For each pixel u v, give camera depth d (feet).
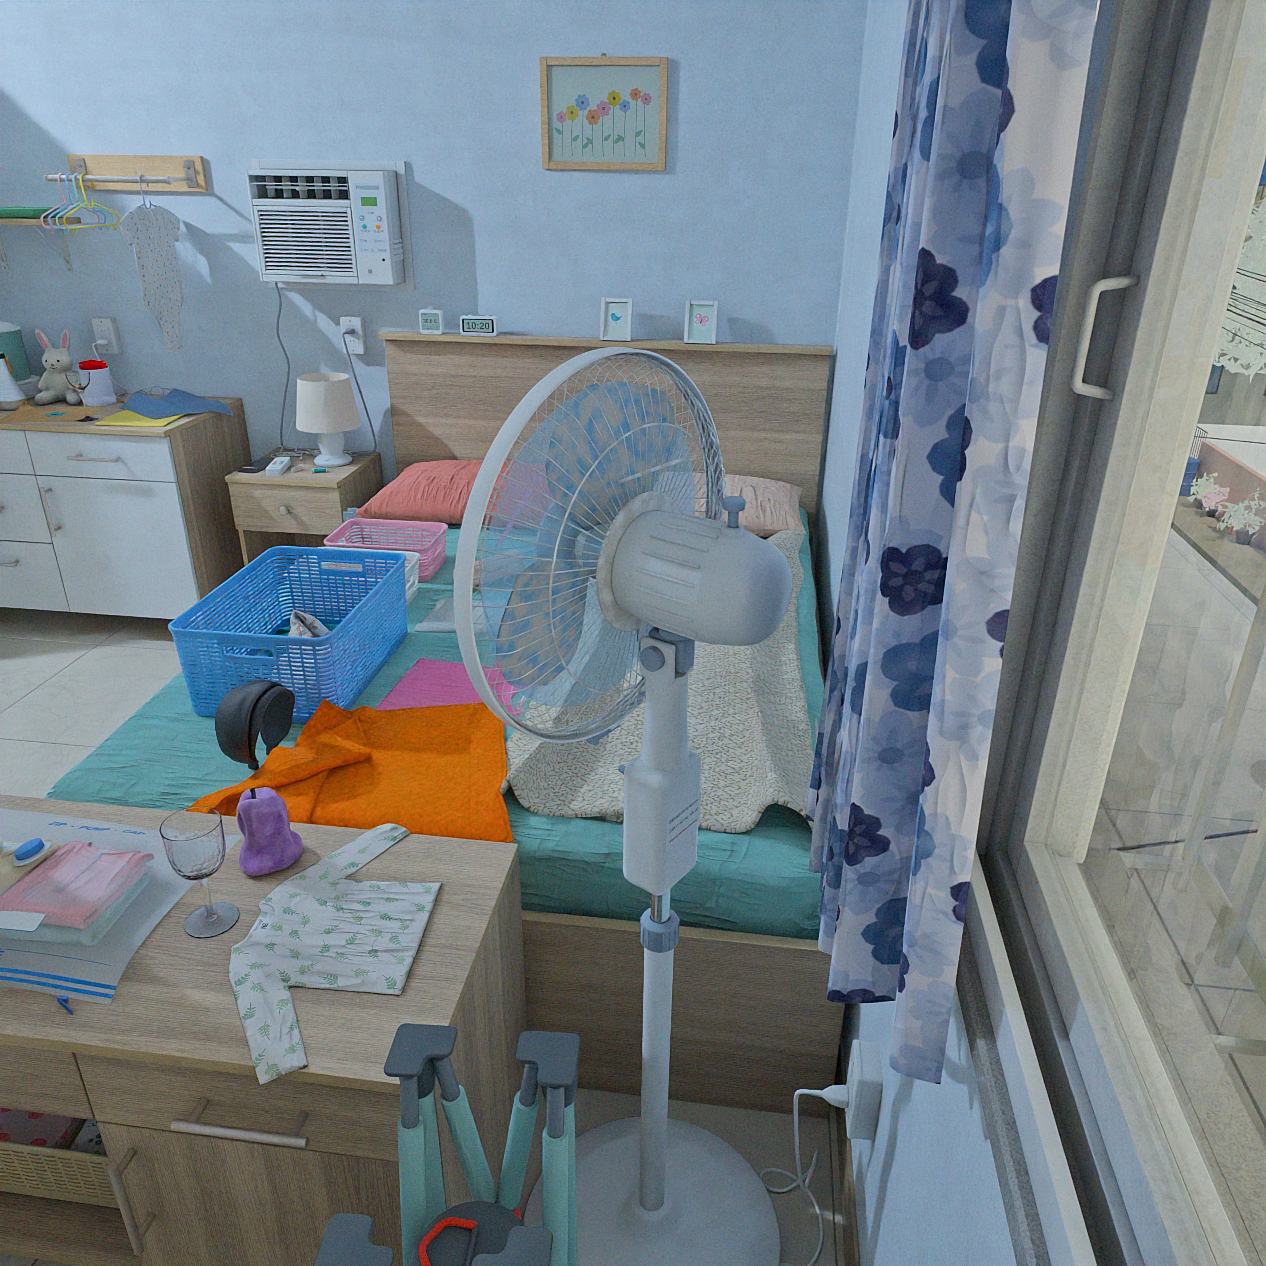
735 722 6.401
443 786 5.697
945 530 2.271
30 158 10.553
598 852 5.259
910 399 2.152
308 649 6.065
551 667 3.584
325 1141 3.946
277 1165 4.053
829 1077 5.490
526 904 5.507
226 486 11.136
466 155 9.956
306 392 10.370
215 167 10.334
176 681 6.841
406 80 9.740
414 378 10.813
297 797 5.524
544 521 3.535
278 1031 3.893
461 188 10.094
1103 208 2.344
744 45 9.227
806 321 10.187
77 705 9.790
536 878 5.357
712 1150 5.322
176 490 10.193
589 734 3.784
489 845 4.991
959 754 2.237
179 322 11.095
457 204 10.165
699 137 9.603
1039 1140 2.089
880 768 2.546
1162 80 2.132
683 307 10.293
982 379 1.916
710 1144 5.367
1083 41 1.663
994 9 1.838
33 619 11.601
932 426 2.170
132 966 4.214
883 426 2.377
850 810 2.618
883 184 6.753
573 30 9.364
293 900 4.581
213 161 10.312
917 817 2.373
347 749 5.921
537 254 10.266
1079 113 1.704
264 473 10.540
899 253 2.344
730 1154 5.328
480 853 4.932
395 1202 4.051
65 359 10.832
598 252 10.177
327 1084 3.750
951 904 2.399
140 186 9.905
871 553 2.508
